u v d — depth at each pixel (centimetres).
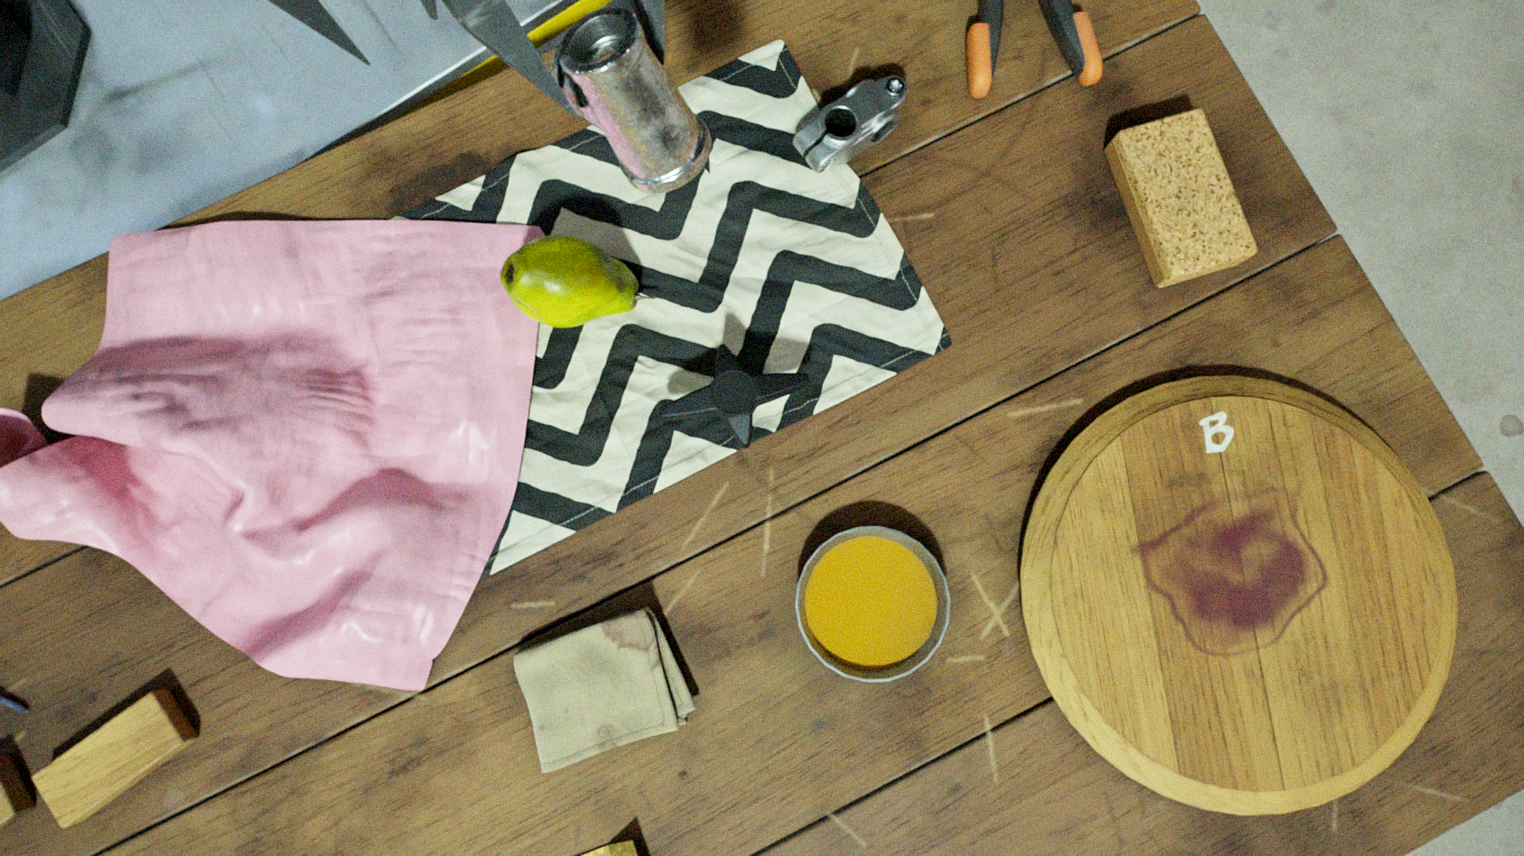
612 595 61.1
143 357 60.9
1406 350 63.3
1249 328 63.6
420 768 59.3
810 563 59.2
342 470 60.5
